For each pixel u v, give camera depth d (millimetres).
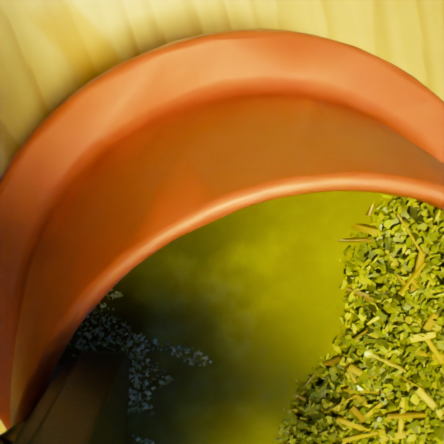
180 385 115
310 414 119
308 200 109
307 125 112
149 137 124
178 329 112
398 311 115
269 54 133
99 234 103
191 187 99
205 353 114
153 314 111
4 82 176
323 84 135
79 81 179
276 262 111
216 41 132
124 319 110
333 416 119
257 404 118
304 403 119
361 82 137
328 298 114
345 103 135
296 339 116
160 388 115
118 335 111
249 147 105
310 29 183
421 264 112
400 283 113
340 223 111
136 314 110
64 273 104
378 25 185
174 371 114
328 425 120
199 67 132
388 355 117
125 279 108
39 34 174
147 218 97
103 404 80
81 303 94
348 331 116
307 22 182
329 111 124
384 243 112
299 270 112
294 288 113
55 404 79
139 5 175
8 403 147
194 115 125
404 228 111
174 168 106
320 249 111
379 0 183
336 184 94
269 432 120
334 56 135
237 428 119
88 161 132
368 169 96
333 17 183
